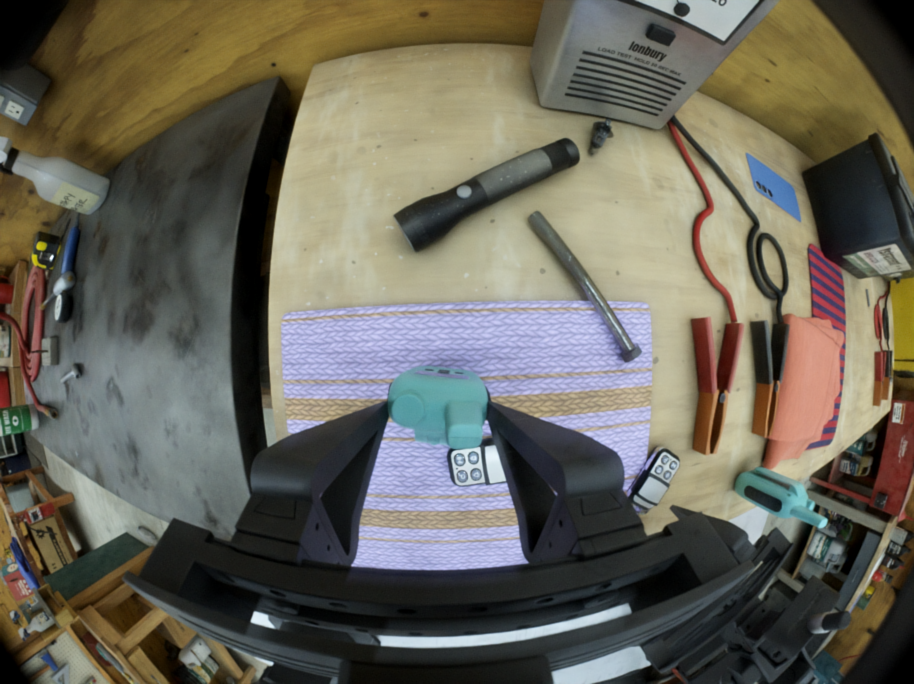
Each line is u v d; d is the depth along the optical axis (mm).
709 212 224
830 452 236
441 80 230
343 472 104
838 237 190
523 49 229
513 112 230
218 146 229
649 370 229
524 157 202
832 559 724
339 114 230
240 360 247
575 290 232
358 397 228
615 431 229
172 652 687
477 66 230
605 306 216
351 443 91
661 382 233
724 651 582
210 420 232
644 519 234
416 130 230
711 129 231
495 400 229
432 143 231
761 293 233
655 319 233
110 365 231
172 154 228
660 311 233
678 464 219
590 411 229
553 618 57
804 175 225
